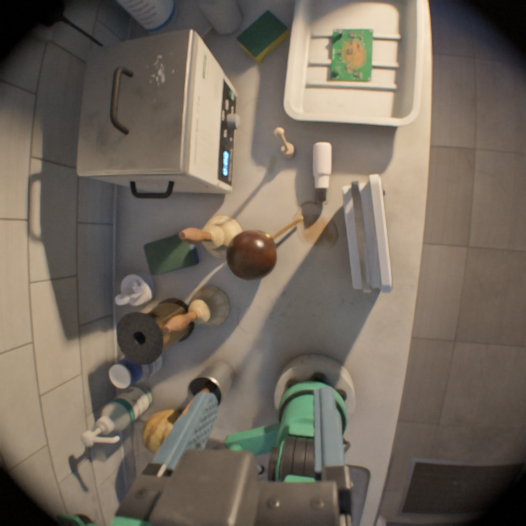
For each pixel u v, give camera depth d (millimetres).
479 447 1313
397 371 510
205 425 153
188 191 533
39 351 445
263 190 534
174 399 616
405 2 442
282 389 511
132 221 599
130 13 481
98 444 586
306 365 497
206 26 528
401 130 473
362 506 544
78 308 529
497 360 1269
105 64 366
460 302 1287
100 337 590
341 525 92
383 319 508
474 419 1311
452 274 1285
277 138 520
